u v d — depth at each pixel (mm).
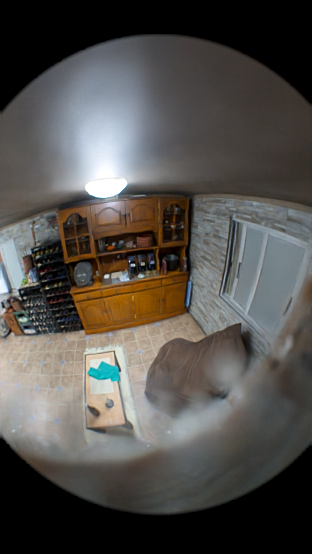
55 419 812
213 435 71
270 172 334
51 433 641
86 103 100
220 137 226
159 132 248
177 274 2283
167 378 1397
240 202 1178
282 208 739
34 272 1582
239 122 146
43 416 771
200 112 152
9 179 202
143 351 1962
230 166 412
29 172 239
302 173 209
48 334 1972
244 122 140
